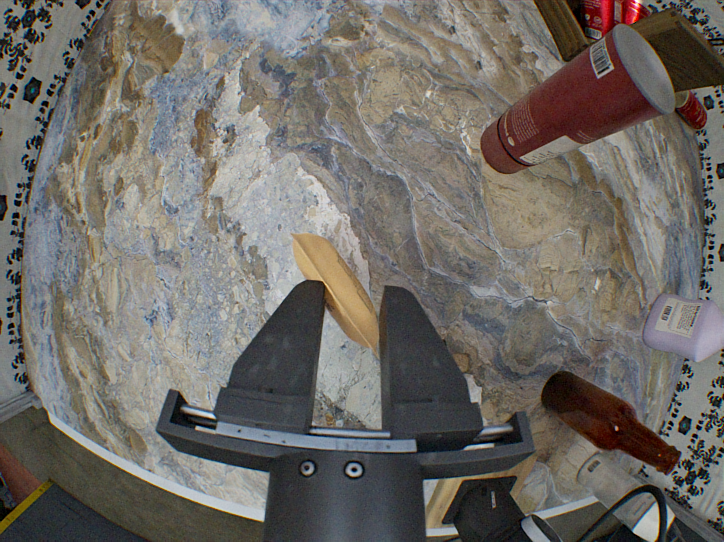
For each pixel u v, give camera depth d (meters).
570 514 1.337
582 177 0.351
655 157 0.363
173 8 0.301
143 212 0.316
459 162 0.339
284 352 0.133
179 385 0.327
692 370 0.360
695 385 0.337
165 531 1.155
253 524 1.186
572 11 0.304
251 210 0.326
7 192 0.239
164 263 0.321
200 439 0.095
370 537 0.065
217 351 0.329
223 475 0.335
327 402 0.340
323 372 0.338
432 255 0.341
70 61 0.277
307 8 0.318
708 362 0.318
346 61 0.325
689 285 0.382
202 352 0.328
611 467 0.323
